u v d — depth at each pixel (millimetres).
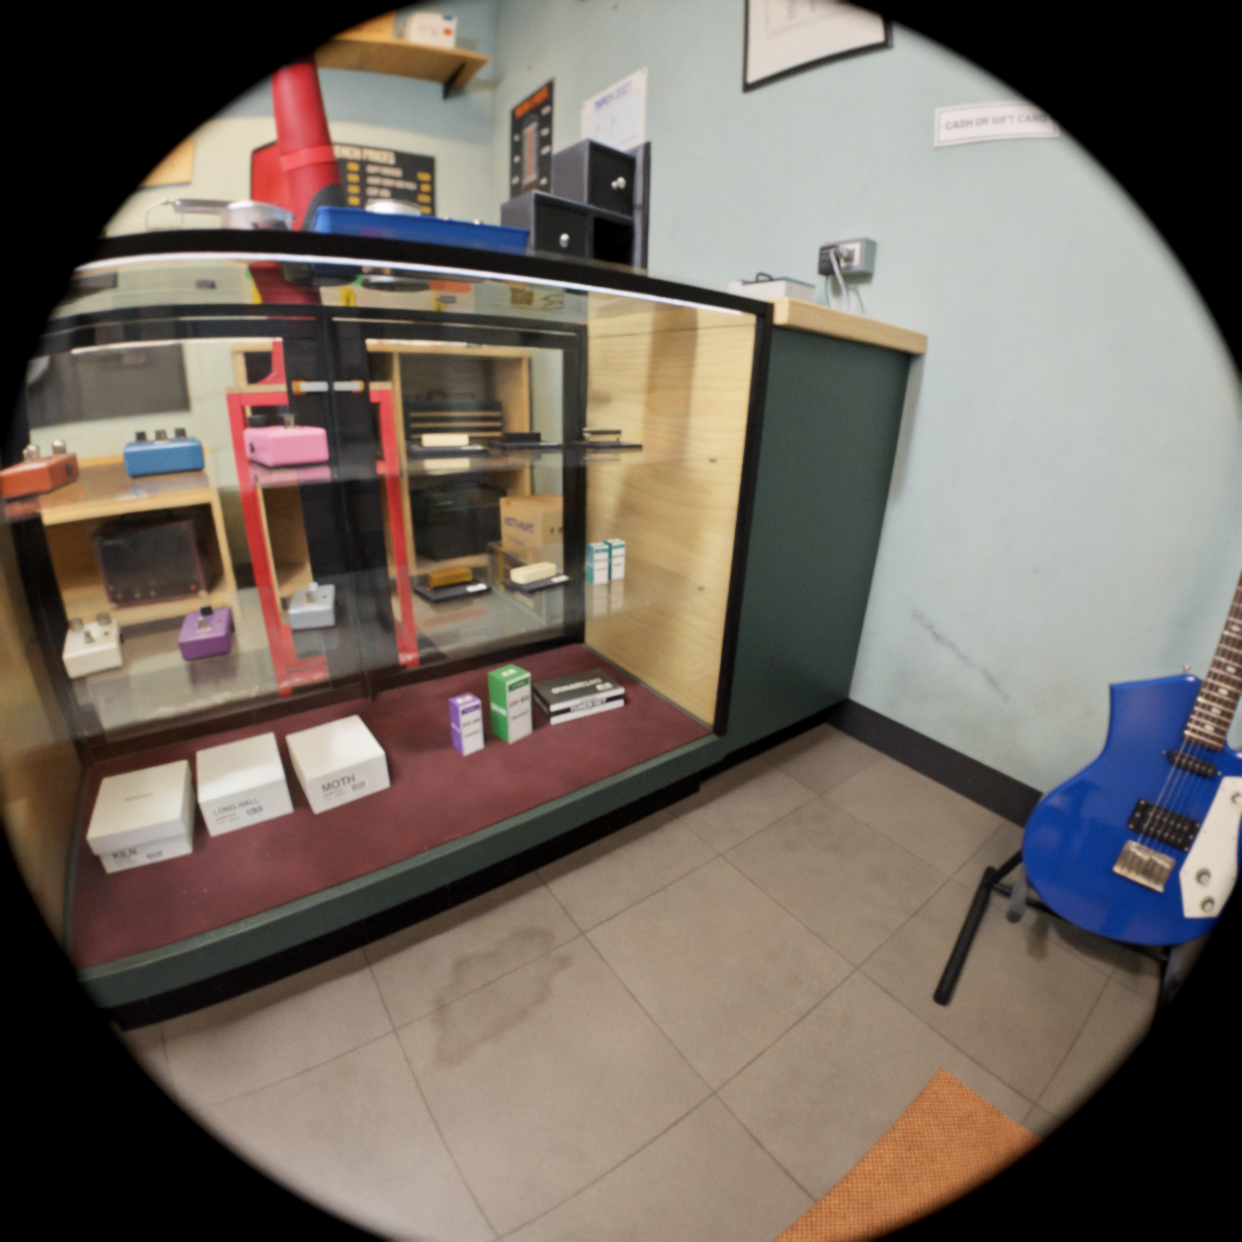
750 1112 638
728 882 996
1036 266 903
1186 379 760
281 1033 688
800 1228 503
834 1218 510
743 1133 615
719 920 919
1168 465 816
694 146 1448
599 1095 656
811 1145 598
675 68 1424
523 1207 528
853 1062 695
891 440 1182
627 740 1113
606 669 1395
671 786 1162
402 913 859
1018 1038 707
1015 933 882
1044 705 1059
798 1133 613
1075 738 1020
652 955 854
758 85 1227
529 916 912
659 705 1243
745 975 824
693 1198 545
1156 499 842
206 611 759
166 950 619
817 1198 538
